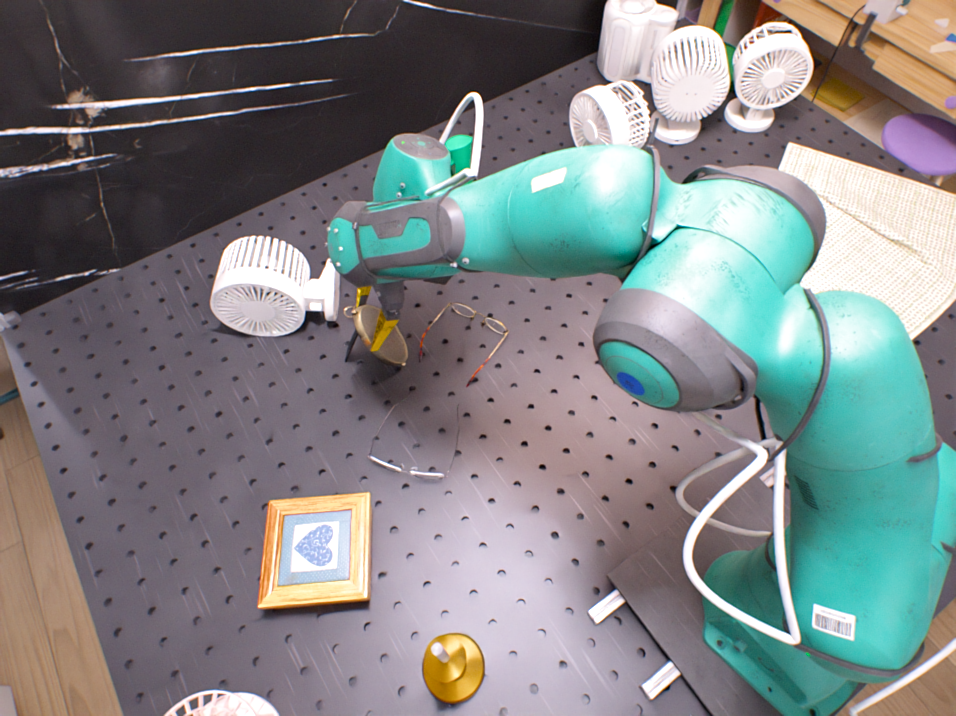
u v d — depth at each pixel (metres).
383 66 1.246
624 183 0.445
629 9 1.389
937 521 0.542
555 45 1.479
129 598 0.909
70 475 1.010
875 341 0.396
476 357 1.114
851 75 2.513
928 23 1.757
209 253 1.250
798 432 0.433
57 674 1.596
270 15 1.047
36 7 0.857
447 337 1.137
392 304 0.897
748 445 0.500
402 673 0.853
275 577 0.861
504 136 1.418
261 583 0.860
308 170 1.324
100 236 1.158
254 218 1.298
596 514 0.963
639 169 0.451
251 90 1.122
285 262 1.138
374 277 0.684
